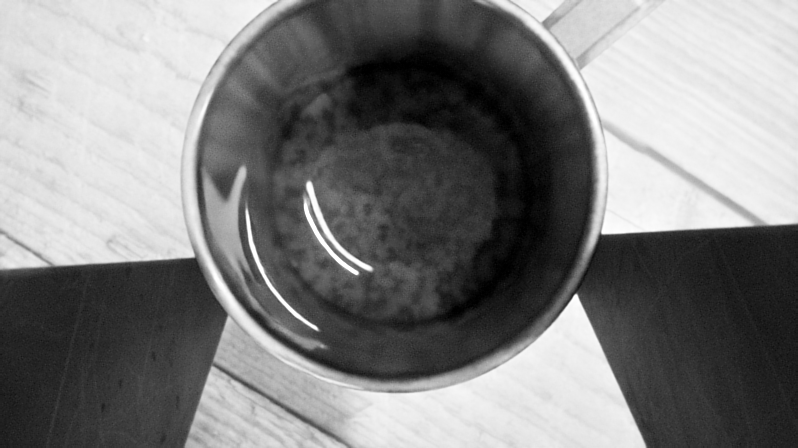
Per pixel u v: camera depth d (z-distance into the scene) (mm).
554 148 123
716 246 66
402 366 111
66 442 61
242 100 114
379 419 199
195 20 196
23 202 199
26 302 56
